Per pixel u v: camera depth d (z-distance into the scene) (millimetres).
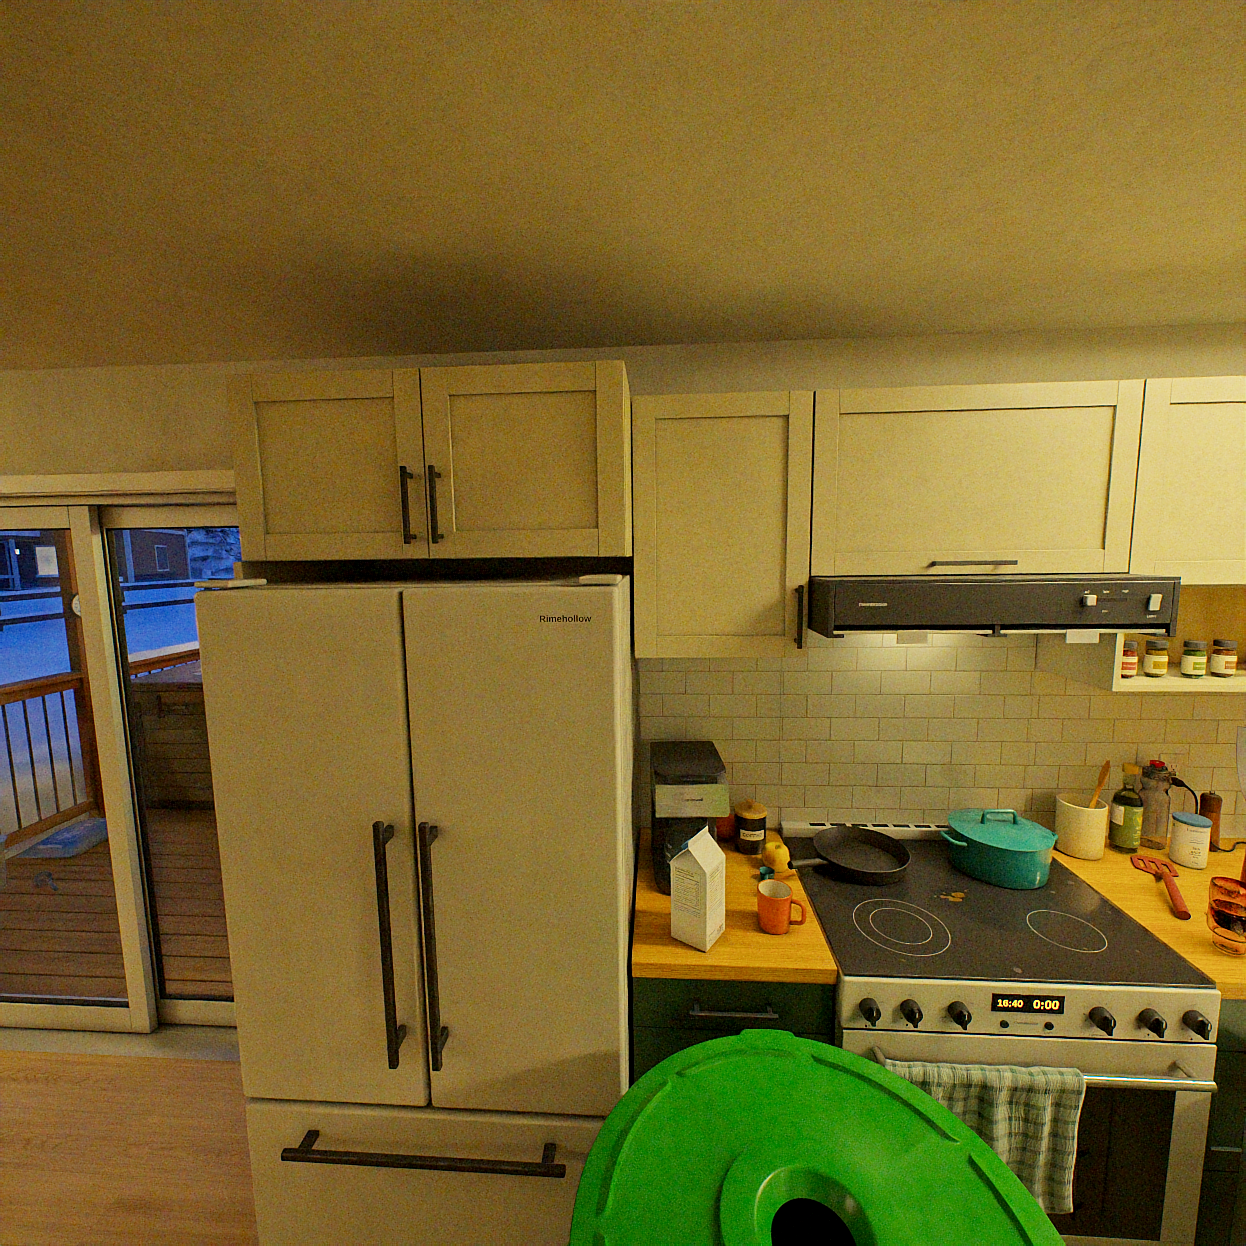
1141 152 913
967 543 1427
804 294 1400
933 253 1215
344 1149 1246
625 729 1274
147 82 752
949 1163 900
